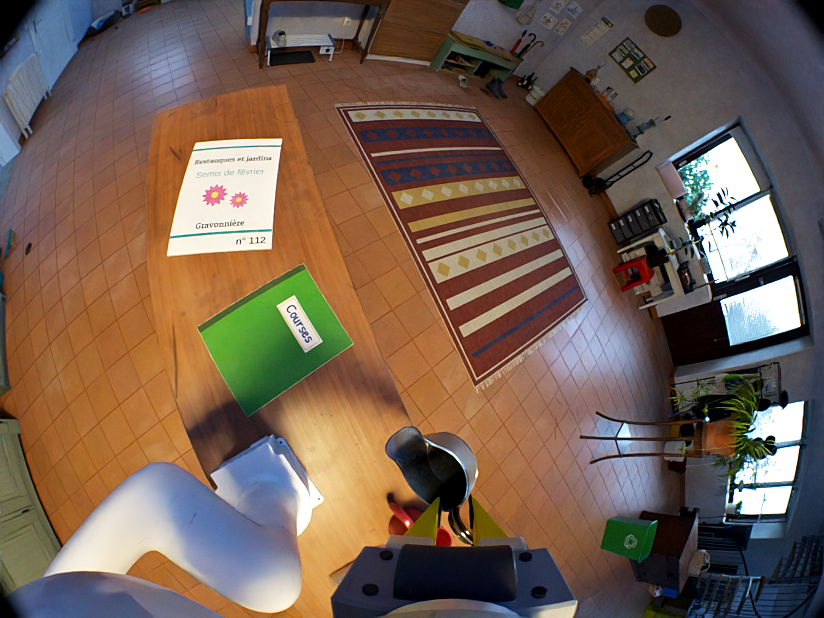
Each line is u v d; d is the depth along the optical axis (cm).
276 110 52.7
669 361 320.6
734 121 127.5
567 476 187.6
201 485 16.7
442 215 191.6
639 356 272.7
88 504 59.1
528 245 222.2
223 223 43.1
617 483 214.6
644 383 268.1
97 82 82.3
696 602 186.6
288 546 18.5
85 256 86.9
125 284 99.7
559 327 215.6
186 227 39.8
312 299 47.1
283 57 171.5
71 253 81.0
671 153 214.7
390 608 6.4
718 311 243.2
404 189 184.1
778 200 119.5
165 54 120.2
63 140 70.1
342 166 169.3
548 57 280.9
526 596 6.5
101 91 86.9
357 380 47.9
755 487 169.8
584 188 305.3
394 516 43.5
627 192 290.3
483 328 183.1
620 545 170.9
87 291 86.2
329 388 45.7
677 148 204.8
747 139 127.6
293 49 178.6
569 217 265.6
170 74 122.8
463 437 160.3
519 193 236.5
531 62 292.0
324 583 35.7
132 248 103.9
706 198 206.8
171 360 35.4
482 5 183.3
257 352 41.4
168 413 99.9
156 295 35.9
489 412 171.2
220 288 41.4
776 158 93.3
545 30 226.9
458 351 171.6
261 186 47.5
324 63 187.7
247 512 21.3
